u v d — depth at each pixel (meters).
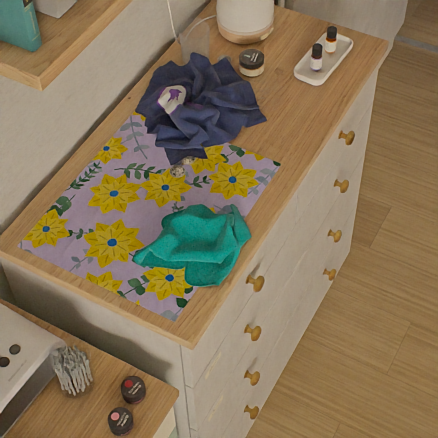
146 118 1.737
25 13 1.166
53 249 1.540
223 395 1.773
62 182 1.647
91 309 1.532
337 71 1.835
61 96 1.618
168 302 1.459
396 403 2.264
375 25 2.840
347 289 2.505
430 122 2.948
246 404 2.003
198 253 1.492
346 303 2.474
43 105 1.574
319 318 2.443
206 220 1.524
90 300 1.492
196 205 1.555
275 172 1.647
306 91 1.796
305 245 1.949
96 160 1.681
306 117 1.745
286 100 1.780
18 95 1.492
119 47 1.747
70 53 1.229
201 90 1.794
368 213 2.691
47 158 1.654
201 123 1.709
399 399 2.272
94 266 1.513
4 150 1.515
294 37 1.913
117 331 1.541
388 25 3.010
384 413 2.247
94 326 1.579
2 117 1.474
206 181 1.637
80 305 1.545
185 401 1.607
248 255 1.521
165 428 1.512
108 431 1.416
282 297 1.932
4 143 1.507
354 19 2.579
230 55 1.879
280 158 1.672
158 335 1.463
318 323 2.432
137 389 1.437
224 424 1.877
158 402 1.448
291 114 1.752
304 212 1.825
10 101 1.478
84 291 1.481
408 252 2.587
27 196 1.639
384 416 2.241
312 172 1.760
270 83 1.816
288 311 2.044
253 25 1.852
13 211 1.614
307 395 2.287
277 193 1.614
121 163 1.674
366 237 2.629
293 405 2.269
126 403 1.449
